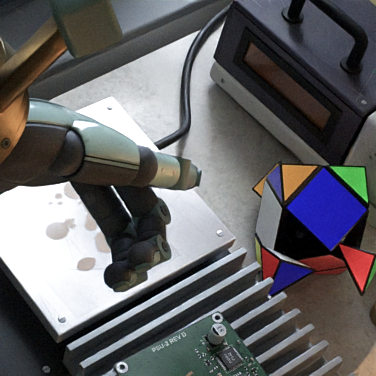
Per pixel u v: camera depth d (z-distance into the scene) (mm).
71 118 425
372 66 710
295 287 686
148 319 586
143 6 820
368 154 695
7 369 556
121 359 567
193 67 791
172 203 623
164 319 573
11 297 583
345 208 651
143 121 746
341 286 695
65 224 597
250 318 586
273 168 700
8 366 557
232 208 715
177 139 712
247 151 750
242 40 733
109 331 564
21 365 559
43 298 565
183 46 802
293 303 678
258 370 564
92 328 582
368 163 699
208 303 597
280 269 634
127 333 578
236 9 724
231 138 755
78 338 576
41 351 567
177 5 829
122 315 569
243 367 563
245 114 772
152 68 781
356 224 663
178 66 788
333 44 715
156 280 588
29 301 566
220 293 598
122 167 432
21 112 382
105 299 573
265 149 755
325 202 649
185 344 564
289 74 714
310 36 715
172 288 587
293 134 742
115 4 814
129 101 755
